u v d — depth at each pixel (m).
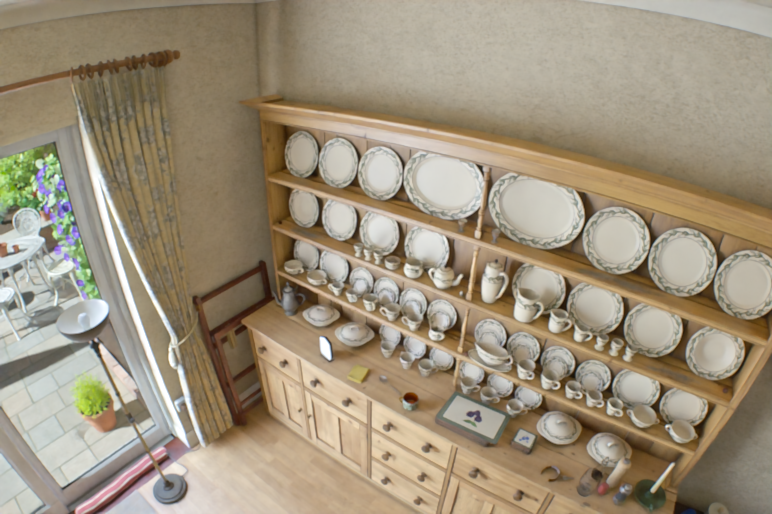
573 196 1.627
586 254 1.656
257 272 2.970
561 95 1.550
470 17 1.621
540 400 2.138
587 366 1.905
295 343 2.617
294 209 2.642
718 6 1.054
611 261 1.612
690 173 1.367
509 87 1.661
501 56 1.622
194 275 2.573
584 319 1.794
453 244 2.113
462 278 2.154
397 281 2.434
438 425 2.098
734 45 1.094
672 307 1.406
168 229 2.167
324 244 2.430
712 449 1.678
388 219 2.275
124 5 1.650
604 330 1.738
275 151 2.466
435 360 2.473
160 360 2.521
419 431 2.174
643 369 1.571
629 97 1.397
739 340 1.395
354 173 2.235
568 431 1.937
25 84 1.350
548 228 1.740
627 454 1.807
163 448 2.806
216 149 2.420
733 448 1.605
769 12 0.943
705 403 1.582
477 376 2.337
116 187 1.844
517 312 1.846
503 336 2.125
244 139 2.566
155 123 1.925
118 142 1.790
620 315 1.687
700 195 1.153
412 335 2.292
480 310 1.957
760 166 1.193
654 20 1.225
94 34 1.600
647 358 1.626
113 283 2.287
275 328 2.734
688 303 1.422
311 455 2.962
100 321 1.932
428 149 1.775
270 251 3.080
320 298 2.930
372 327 2.729
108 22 1.631
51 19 1.404
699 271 1.418
